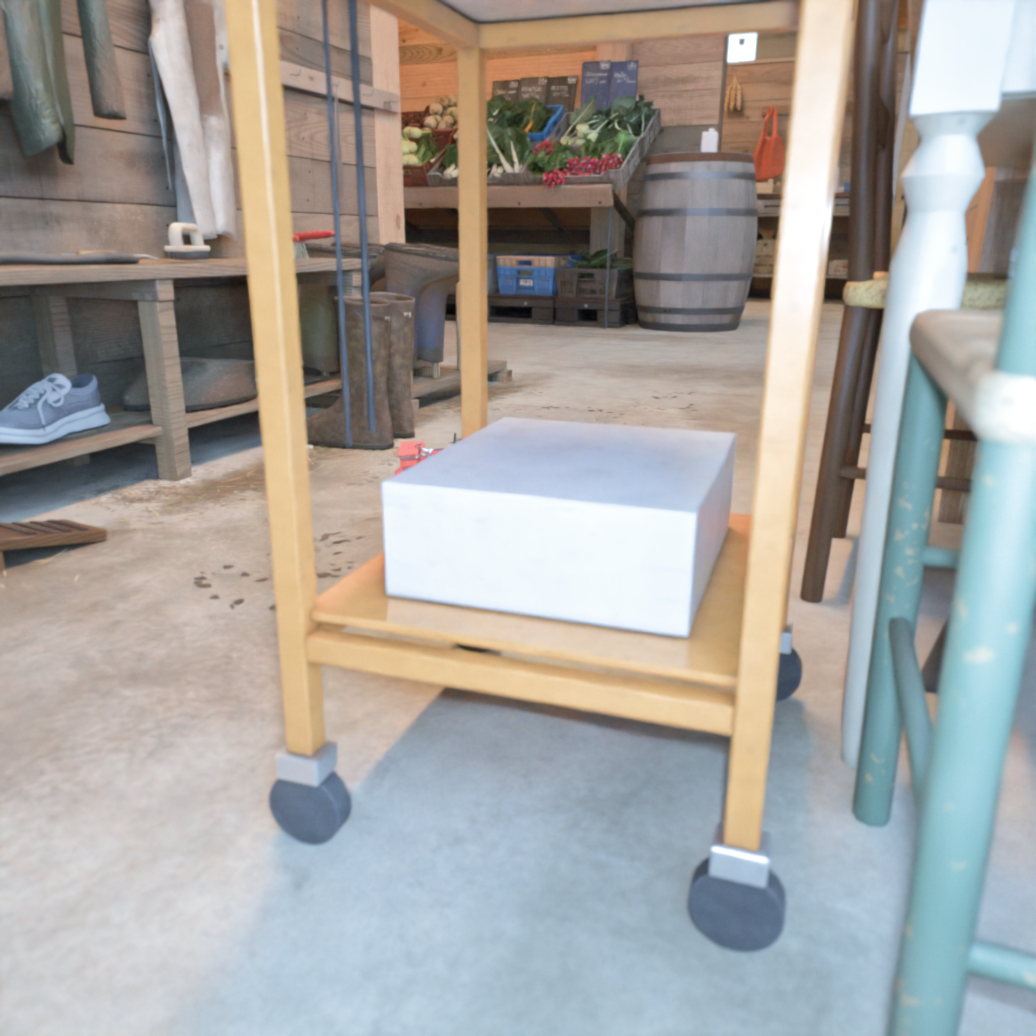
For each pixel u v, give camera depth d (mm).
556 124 5526
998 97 700
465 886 743
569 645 673
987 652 412
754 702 613
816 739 964
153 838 801
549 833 808
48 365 2007
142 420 1990
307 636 727
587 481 738
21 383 2000
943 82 711
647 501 683
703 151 5004
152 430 1906
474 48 938
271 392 669
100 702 1031
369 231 3184
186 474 1972
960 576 421
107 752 933
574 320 5411
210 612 1276
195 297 2448
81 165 2077
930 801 447
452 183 5343
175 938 689
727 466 855
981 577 408
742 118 7797
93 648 1165
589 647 670
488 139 5226
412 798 857
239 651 1157
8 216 1927
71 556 1495
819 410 2806
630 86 5507
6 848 790
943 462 2160
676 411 2781
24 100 1771
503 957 671
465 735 965
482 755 928
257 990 642
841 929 702
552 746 945
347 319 2145
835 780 892
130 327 2257
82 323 2126
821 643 1192
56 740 955
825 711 1021
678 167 4865
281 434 676
